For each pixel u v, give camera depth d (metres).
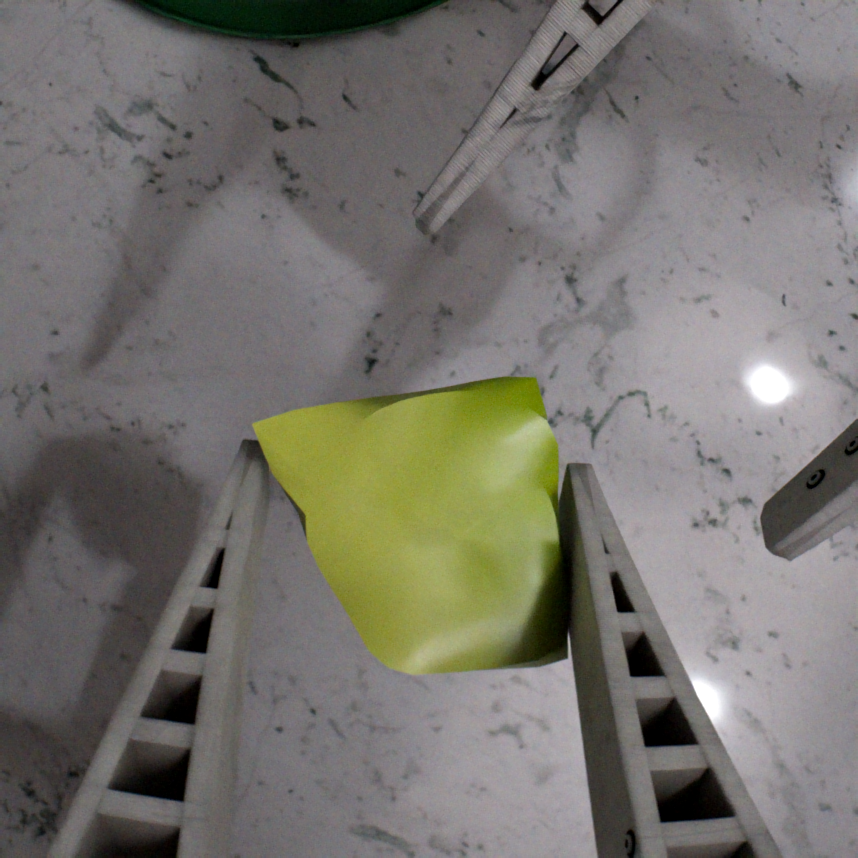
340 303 0.401
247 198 0.410
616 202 0.444
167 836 0.090
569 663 0.359
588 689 0.129
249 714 0.326
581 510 0.150
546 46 0.132
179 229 0.399
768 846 0.098
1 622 0.318
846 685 0.373
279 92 0.433
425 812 0.323
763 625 0.379
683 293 0.433
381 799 0.323
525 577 0.145
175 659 0.111
